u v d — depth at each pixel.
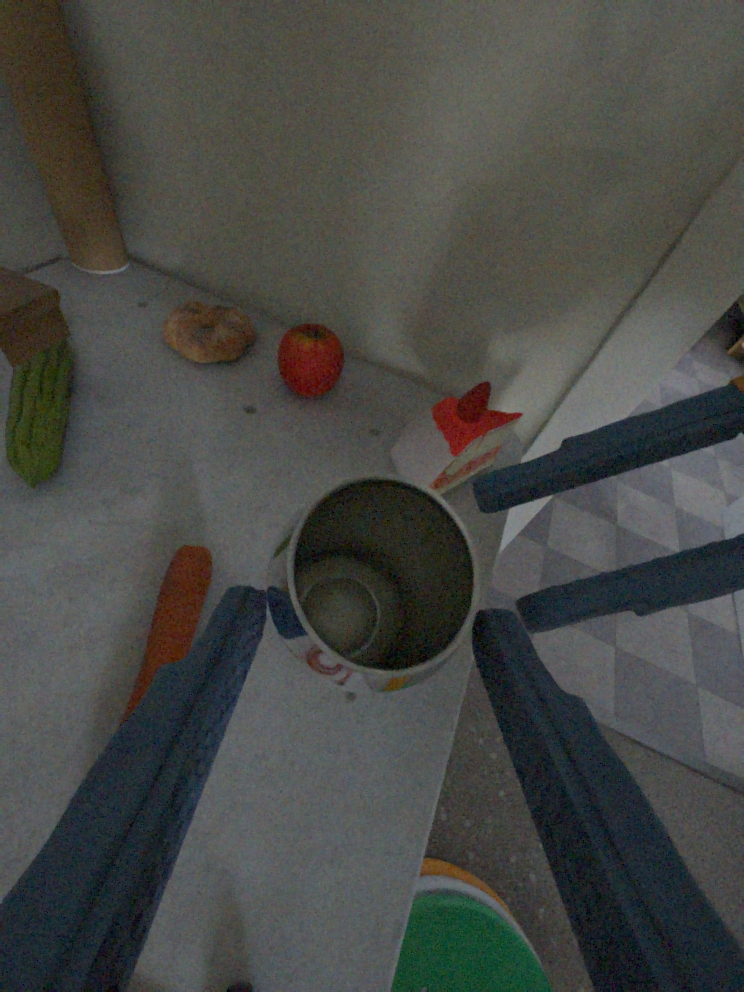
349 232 0.389
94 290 0.436
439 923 0.600
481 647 0.118
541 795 0.076
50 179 0.385
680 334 0.331
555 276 0.348
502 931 0.609
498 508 0.160
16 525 0.266
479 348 0.420
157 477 0.311
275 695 0.238
